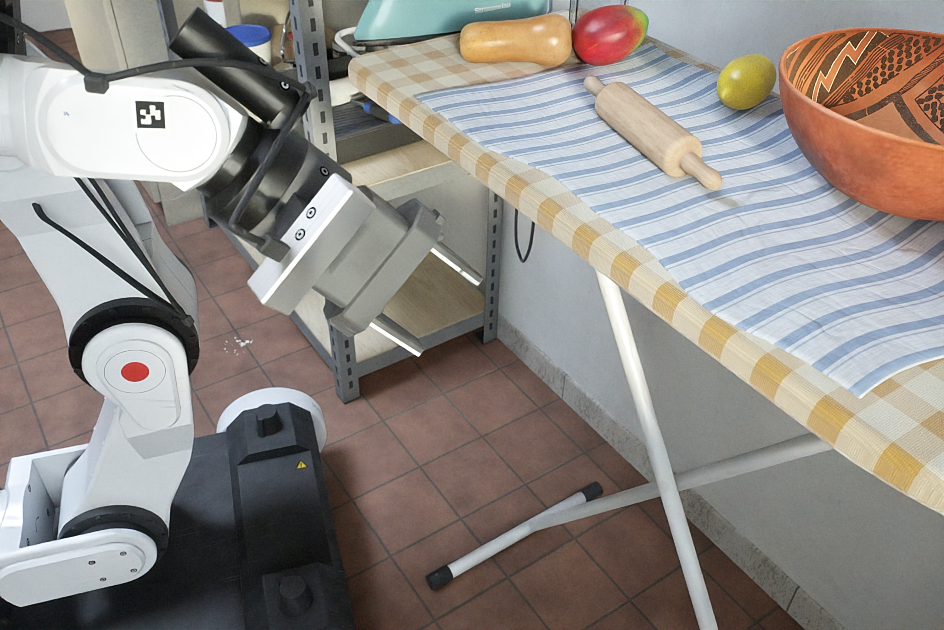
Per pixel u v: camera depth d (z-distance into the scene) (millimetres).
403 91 909
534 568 1454
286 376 1826
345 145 1520
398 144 1597
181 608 1194
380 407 1757
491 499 1571
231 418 1481
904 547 1146
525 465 1639
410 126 891
